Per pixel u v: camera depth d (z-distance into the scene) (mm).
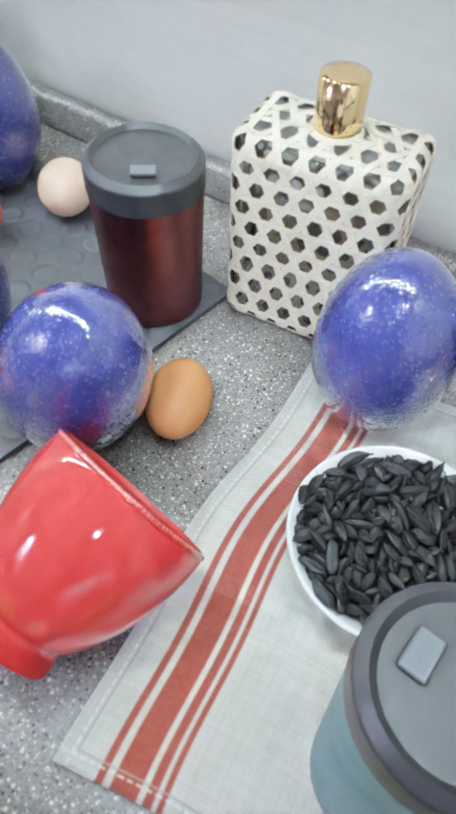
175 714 333
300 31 457
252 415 447
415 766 189
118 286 460
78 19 556
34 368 329
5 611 298
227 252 546
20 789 313
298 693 341
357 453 385
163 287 453
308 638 358
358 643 211
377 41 433
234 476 416
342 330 370
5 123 511
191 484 413
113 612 301
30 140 537
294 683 344
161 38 523
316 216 405
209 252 545
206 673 345
